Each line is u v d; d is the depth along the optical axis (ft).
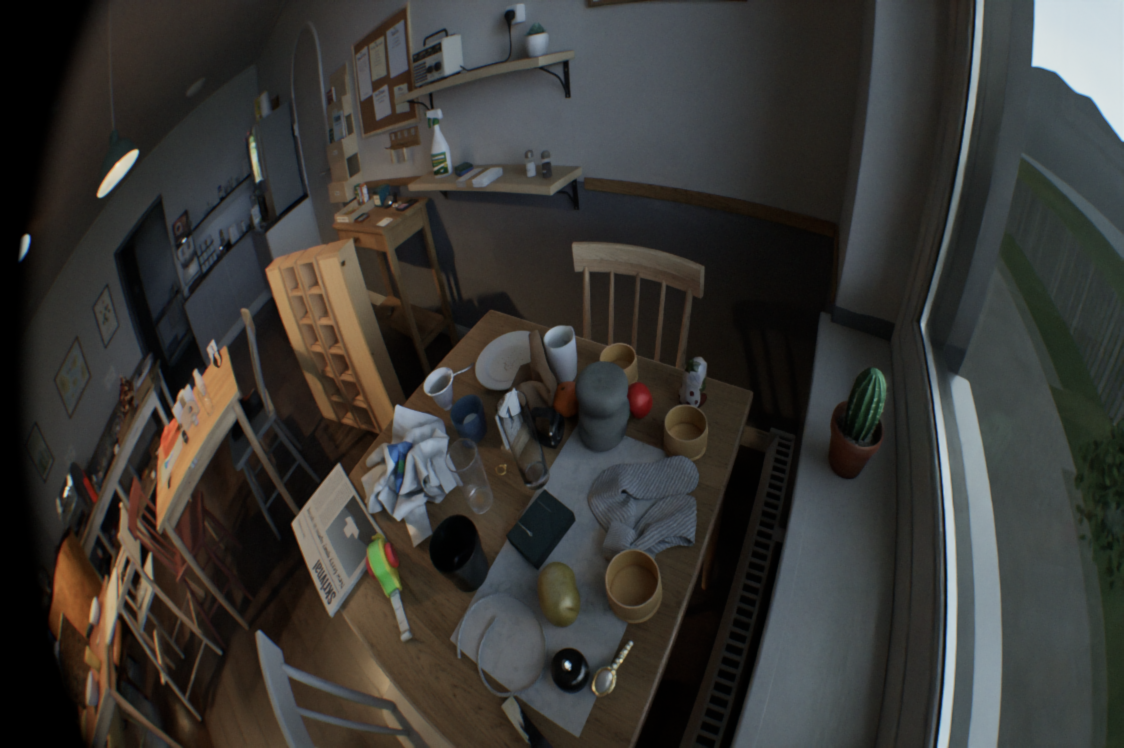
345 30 4.455
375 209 5.824
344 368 5.289
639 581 1.948
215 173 5.969
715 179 4.058
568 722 1.477
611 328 3.988
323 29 4.555
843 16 2.688
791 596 1.595
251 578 3.277
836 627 1.477
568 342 2.963
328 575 1.705
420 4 3.891
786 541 1.778
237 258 7.689
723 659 2.088
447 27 4.028
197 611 2.077
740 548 4.735
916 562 1.422
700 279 3.421
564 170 4.477
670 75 3.628
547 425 2.707
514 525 2.094
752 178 3.896
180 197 4.135
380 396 5.217
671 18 3.291
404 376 6.782
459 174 4.736
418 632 1.661
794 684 1.333
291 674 1.135
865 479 1.986
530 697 1.537
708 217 4.317
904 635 1.278
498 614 1.806
